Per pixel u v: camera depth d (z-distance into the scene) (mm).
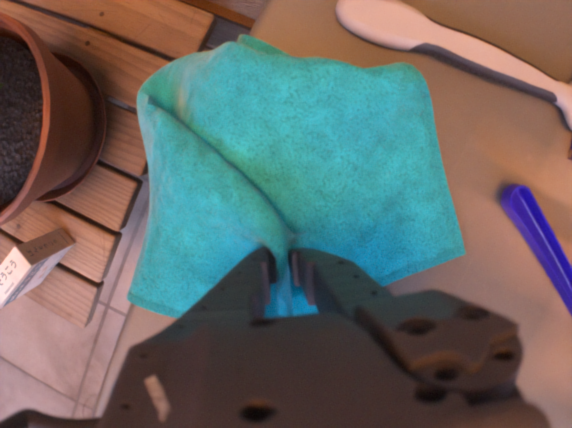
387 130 142
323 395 50
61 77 328
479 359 52
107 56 445
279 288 128
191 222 145
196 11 440
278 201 142
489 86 151
